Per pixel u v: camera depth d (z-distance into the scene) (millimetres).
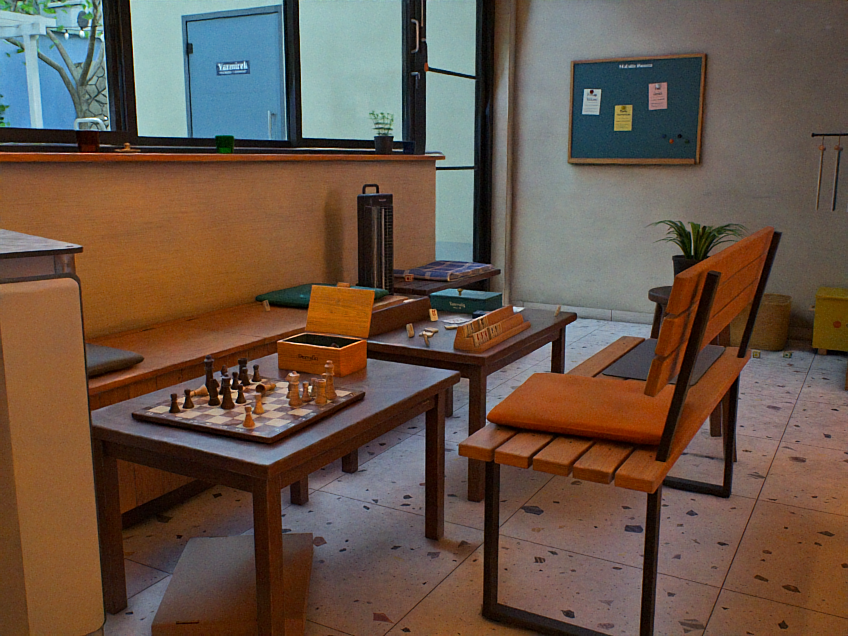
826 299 4257
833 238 4519
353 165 3784
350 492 2535
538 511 2402
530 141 5282
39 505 1221
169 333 2677
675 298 1423
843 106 4394
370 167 3909
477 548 2174
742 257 1977
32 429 1199
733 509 2418
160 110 6699
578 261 5254
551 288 5373
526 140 5294
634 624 1822
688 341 1524
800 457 2840
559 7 5052
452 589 1967
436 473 2180
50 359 1203
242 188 3150
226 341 2563
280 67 6049
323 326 2268
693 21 4690
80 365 1234
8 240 1397
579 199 5185
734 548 2177
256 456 1552
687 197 4862
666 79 4799
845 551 2162
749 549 2172
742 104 4635
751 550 2166
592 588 1973
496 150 5299
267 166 3265
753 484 2604
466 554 2141
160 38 6574
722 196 4765
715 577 2026
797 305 4663
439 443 2169
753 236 2128
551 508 2422
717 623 1826
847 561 2108
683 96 4768
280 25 5989
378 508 2420
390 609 1880
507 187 5327
